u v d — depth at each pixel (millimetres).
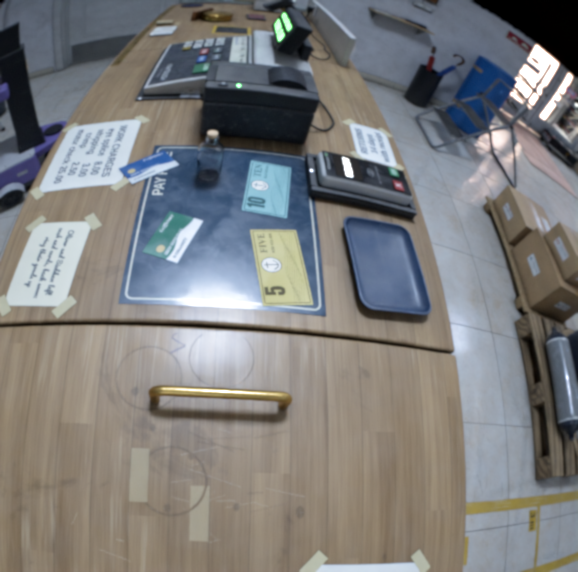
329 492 500
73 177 559
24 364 490
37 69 1761
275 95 490
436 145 1988
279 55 566
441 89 1972
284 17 487
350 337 550
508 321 1708
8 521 449
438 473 521
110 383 498
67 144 577
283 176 596
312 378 527
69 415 484
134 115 607
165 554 465
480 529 1472
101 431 485
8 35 500
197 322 527
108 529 463
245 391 470
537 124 2439
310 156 591
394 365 544
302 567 478
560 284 1370
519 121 2598
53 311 507
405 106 2085
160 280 532
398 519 502
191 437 496
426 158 1921
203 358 516
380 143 656
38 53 1538
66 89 1800
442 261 1720
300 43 482
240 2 898
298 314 543
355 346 543
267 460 500
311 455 507
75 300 514
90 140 582
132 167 571
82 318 511
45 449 473
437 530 505
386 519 501
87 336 506
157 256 538
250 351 525
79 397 490
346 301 556
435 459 524
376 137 660
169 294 529
